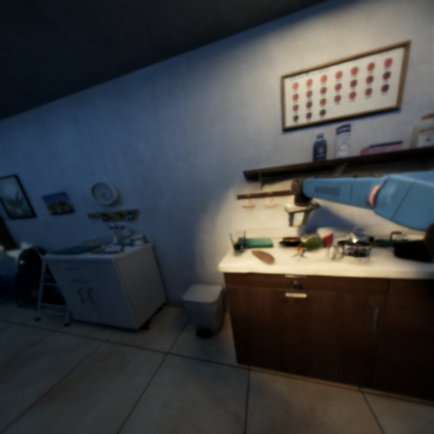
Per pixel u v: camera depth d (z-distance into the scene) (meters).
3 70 0.872
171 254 1.282
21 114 1.227
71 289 1.137
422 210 0.214
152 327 1.197
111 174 1.192
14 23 0.670
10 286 2.060
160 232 1.243
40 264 1.576
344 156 0.728
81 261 1.016
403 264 0.512
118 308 1.070
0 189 1.545
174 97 0.929
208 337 1.065
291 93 0.788
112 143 1.114
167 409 0.695
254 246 0.830
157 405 0.712
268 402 0.693
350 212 0.887
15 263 1.892
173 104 0.942
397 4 0.631
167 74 0.902
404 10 0.631
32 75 0.915
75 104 1.093
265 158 0.909
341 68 0.719
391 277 0.486
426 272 0.459
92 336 1.152
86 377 0.861
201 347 0.993
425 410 0.630
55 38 0.737
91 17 0.669
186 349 0.987
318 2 0.677
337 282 0.553
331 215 0.915
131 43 0.783
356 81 0.720
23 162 1.373
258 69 0.797
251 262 0.632
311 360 0.681
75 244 1.528
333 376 0.678
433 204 0.202
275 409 0.667
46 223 1.539
